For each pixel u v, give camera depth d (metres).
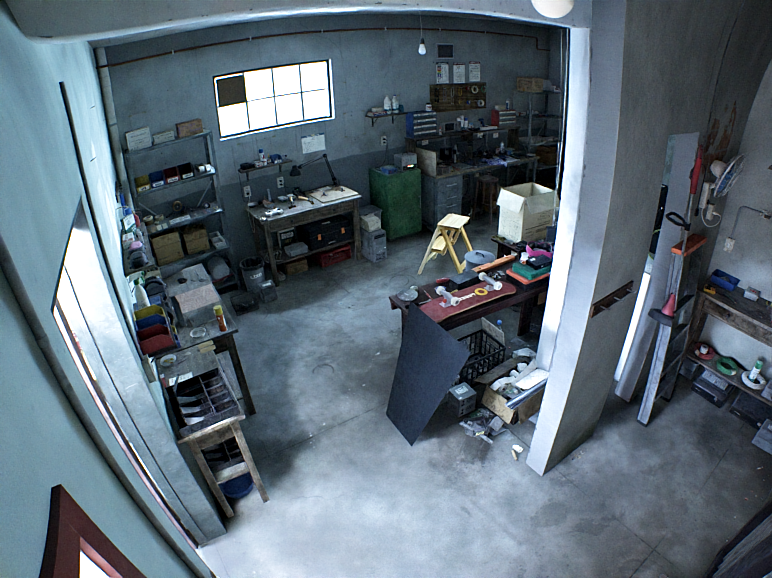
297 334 4.123
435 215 5.653
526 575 2.049
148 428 1.777
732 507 2.172
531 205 4.043
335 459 2.873
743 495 2.230
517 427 3.032
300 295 4.726
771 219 2.483
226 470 2.362
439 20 5.137
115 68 3.431
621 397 3.174
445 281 3.197
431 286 3.161
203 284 3.371
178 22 1.113
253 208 4.834
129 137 3.584
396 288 4.768
